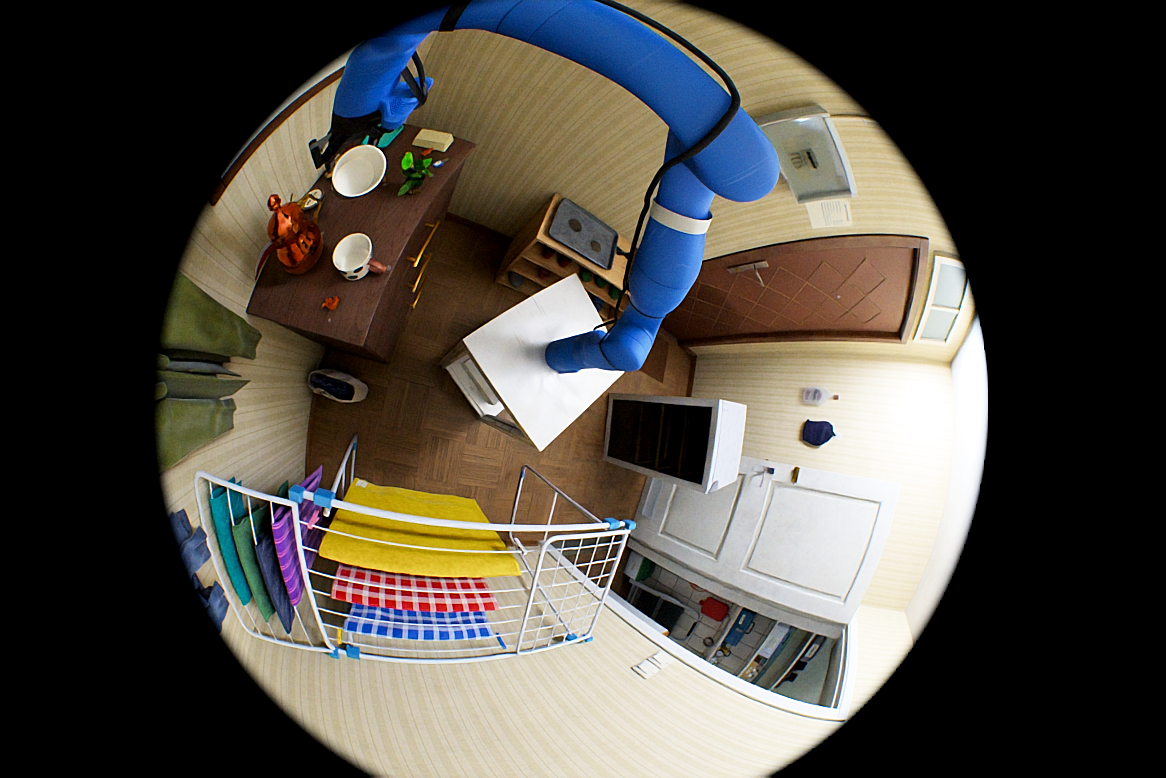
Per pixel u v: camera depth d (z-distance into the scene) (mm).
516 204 1021
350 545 378
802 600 806
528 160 728
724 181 137
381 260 430
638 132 511
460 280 1250
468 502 917
